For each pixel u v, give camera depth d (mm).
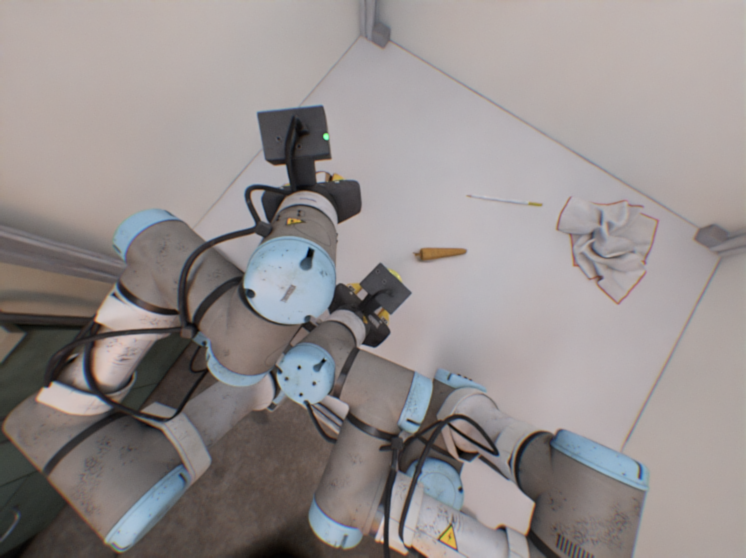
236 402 404
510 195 781
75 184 474
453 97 832
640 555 528
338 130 811
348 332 380
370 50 857
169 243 260
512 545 272
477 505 652
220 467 1464
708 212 723
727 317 651
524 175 792
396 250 752
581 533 251
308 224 231
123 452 289
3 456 896
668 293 738
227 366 256
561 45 623
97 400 287
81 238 533
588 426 682
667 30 513
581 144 775
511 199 770
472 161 798
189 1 456
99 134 461
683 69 541
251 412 1510
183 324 252
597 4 539
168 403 1515
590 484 259
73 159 451
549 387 697
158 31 445
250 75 629
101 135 464
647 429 652
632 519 249
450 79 842
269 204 350
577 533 253
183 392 1525
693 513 501
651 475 590
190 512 1428
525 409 688
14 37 334
